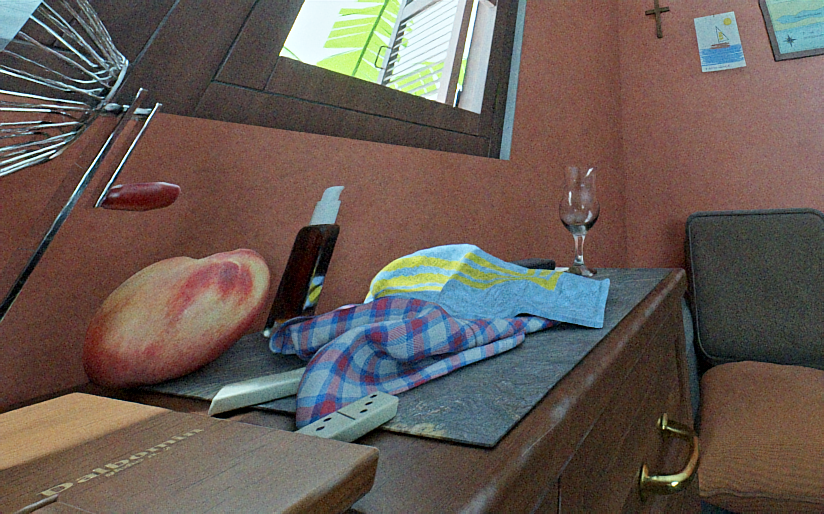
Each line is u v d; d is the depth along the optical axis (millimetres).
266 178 413
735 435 617
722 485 571
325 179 471
